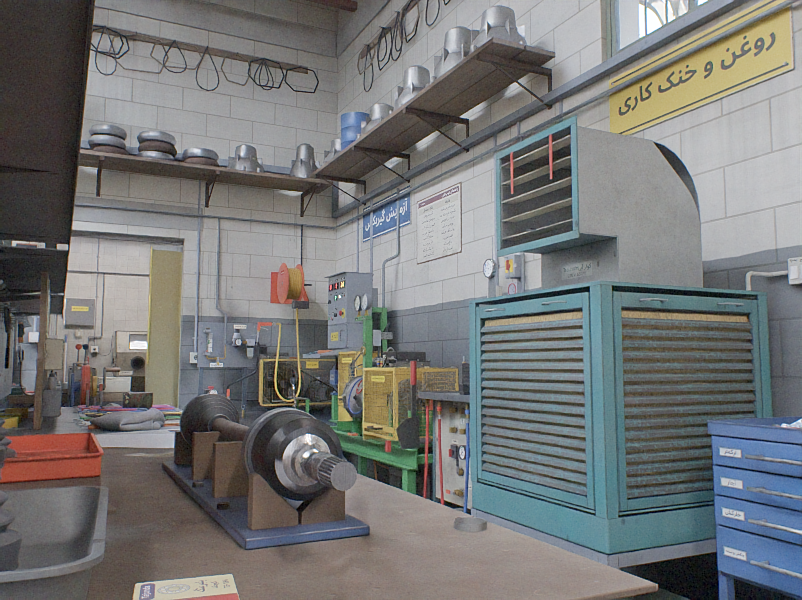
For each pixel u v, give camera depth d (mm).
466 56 3660
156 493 884
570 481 2165
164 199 5792
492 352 2583
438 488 3310
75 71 652
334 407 5131
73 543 626
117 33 5694
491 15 3585
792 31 2443
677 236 2375
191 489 861
